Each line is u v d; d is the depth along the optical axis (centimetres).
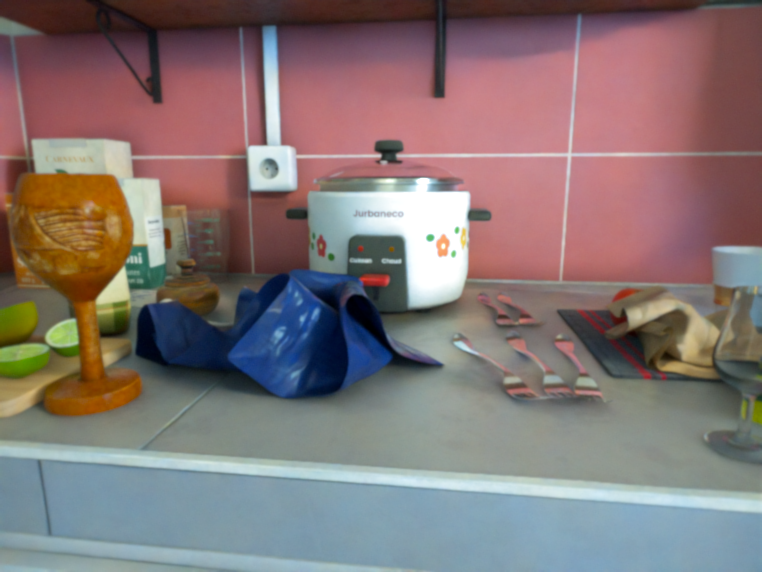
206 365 48.1
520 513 31.9
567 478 32.2
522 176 92.2
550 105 89.3
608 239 92.5
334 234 68.6
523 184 92.5
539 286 92.4
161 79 97.1
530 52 88.0
